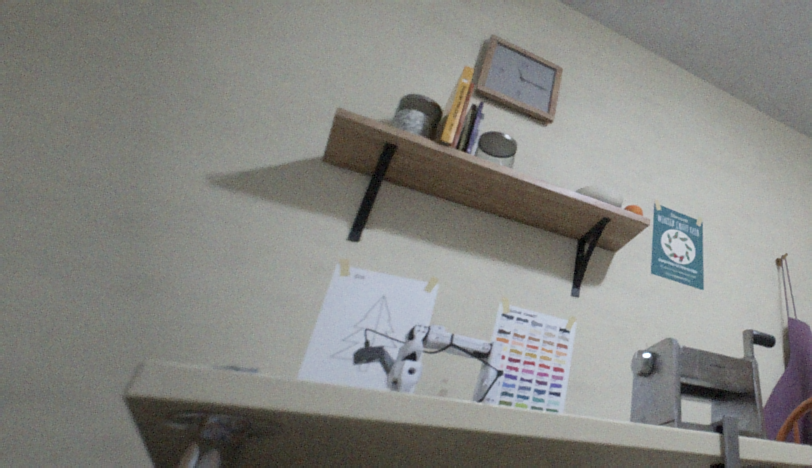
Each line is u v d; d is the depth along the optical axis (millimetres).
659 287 1734
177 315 1009
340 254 1221
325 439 581
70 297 937
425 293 1291
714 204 2090
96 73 1105
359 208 1287
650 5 2118
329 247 1214
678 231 1901
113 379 923
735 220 2122
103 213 1013
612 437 655
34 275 923
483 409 583
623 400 1474
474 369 1279
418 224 1359
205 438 483
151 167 1088
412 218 1357
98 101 1086
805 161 2664
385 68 1506
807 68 2405
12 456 823
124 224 1023
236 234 1121
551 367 1394
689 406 1594
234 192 1153
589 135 1858
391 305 1234
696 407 1607
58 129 1030
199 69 1223
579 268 1579
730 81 2461
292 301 1126
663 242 1834
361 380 1134
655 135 2068
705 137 2256
